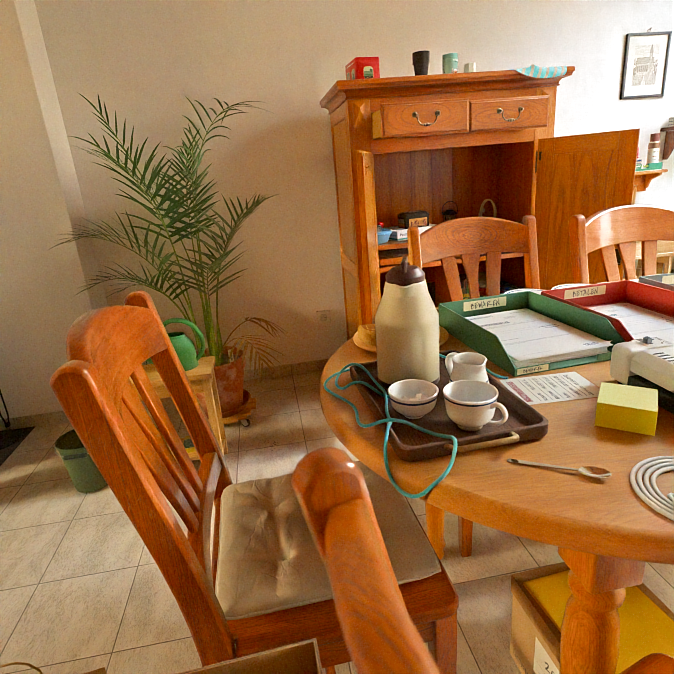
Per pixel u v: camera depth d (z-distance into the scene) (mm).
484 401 694
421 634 831
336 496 345
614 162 2062
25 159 2185
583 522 541
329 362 1061
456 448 645
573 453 666
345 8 2411
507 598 1334
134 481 635
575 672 715
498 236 1683
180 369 1030
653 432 689
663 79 2762
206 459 1074
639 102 2794
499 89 2114
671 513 537
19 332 2412
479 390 762
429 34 2508
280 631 787
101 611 1403
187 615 717
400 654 195
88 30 2271
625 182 2060
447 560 1479
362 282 2290
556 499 580
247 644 770
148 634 1318
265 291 2788
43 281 2357
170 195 1959
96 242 2563
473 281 1700
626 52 2680
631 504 561
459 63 2574
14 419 2537
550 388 855
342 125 2230
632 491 582
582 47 2649
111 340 804
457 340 1126
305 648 503
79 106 2360
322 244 2756
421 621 797
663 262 2868
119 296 2667
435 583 852
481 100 2025
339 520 312
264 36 2393
